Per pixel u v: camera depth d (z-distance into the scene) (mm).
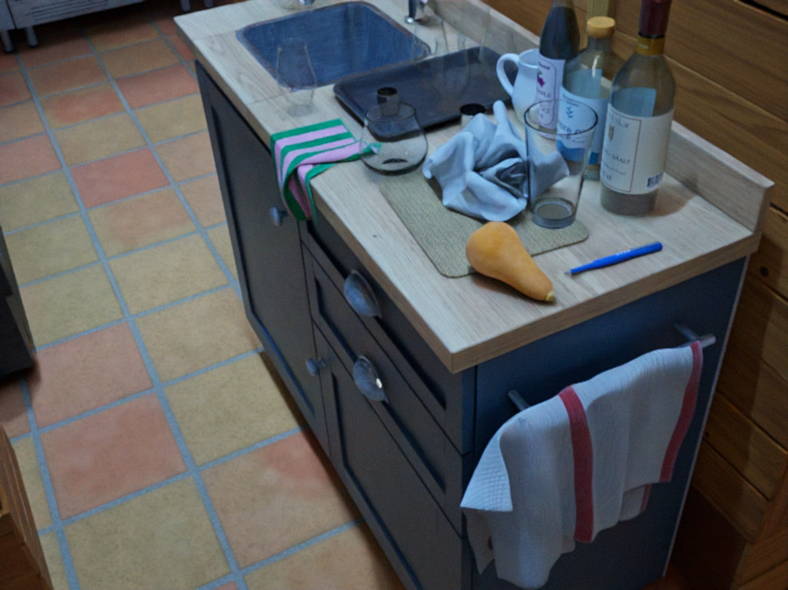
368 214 1197
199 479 2004
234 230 2019
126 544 1876
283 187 1328
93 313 2470
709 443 1449
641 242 1121
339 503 1932
